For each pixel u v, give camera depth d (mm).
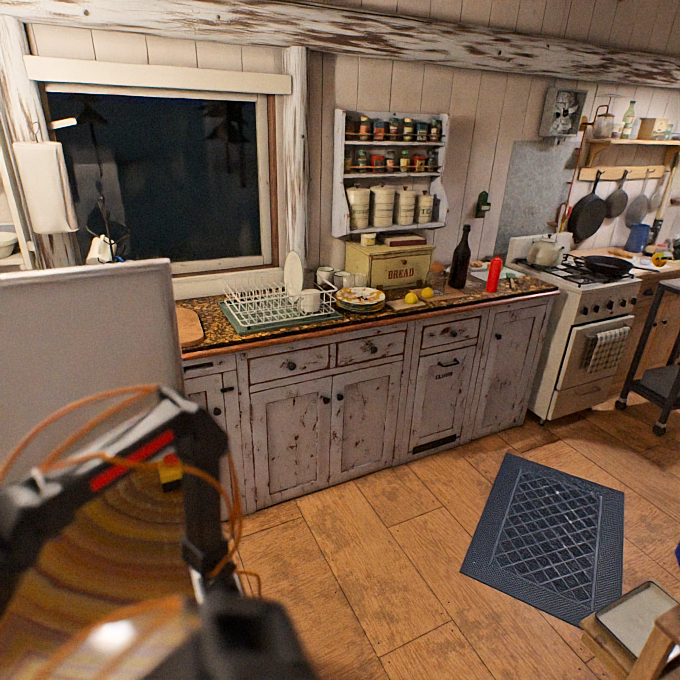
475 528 2163
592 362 2627
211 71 1768
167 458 1213
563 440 2786
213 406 1866
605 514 2264
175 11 1612
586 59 2471
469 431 2693
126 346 1146
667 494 2410
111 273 1045
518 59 2297
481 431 2745
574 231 3119
